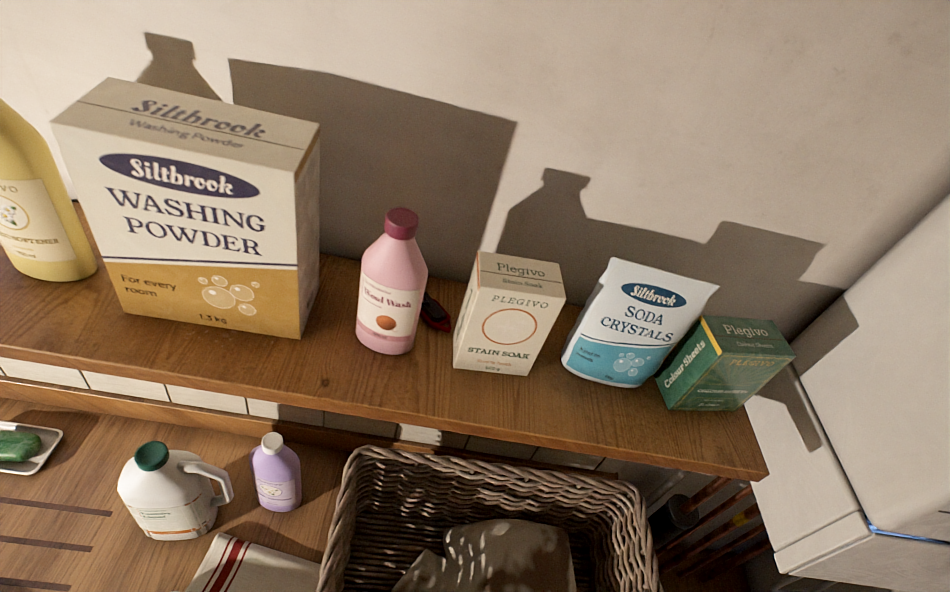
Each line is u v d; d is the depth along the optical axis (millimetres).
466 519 1060
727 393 664
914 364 605
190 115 470
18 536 873
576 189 640
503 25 509
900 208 639
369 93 564
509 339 604
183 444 1044
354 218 688
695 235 683
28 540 872
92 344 549
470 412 604
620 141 591
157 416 1045
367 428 1061
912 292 625
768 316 787
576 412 641
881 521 610
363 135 601
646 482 1204
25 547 865
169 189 463
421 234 703
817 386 739
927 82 529
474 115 577
